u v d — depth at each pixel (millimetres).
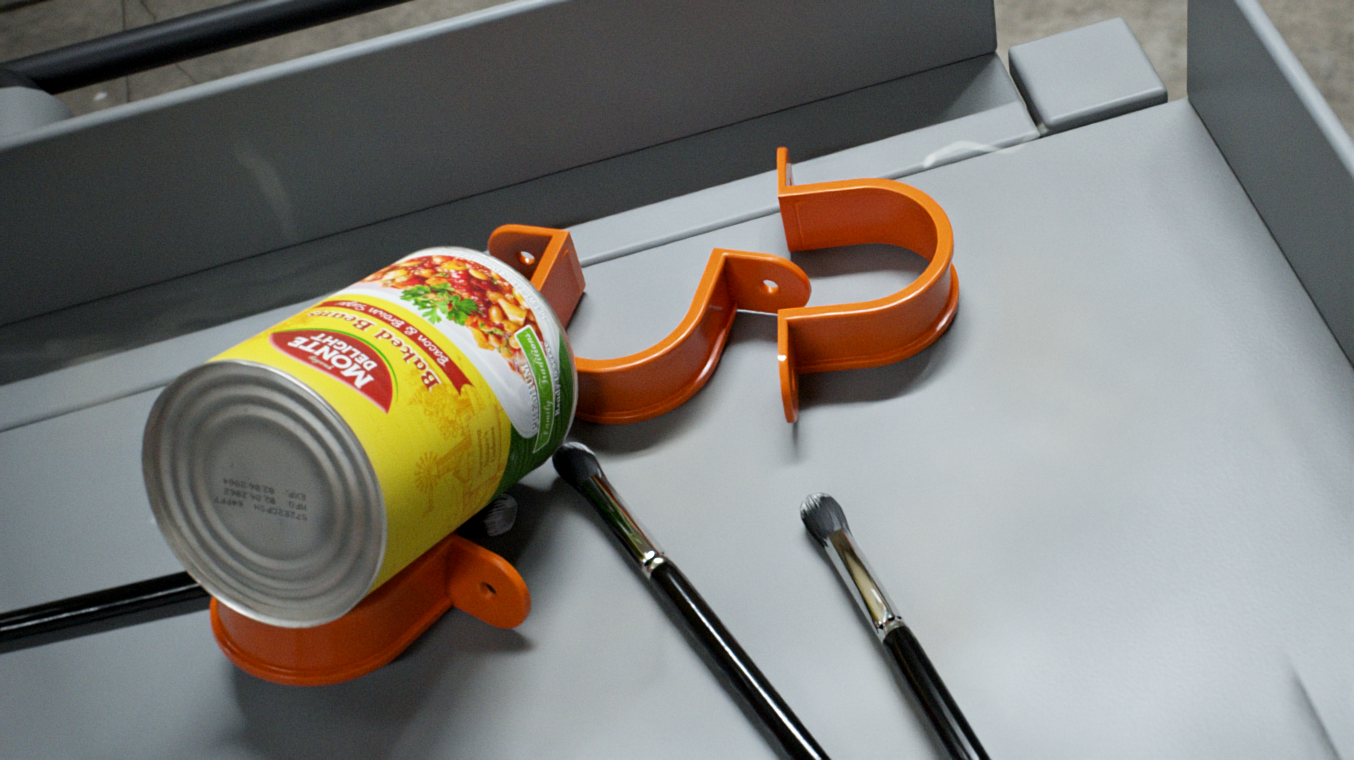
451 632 596
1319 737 546
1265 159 653
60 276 690
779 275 649
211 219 692
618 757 562
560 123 707
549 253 657
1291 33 2089
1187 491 604
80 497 644
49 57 723
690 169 719
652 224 702
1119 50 733
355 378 531
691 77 710
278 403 525
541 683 581
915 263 678
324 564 537
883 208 669
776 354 656
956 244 682
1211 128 700
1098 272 667
